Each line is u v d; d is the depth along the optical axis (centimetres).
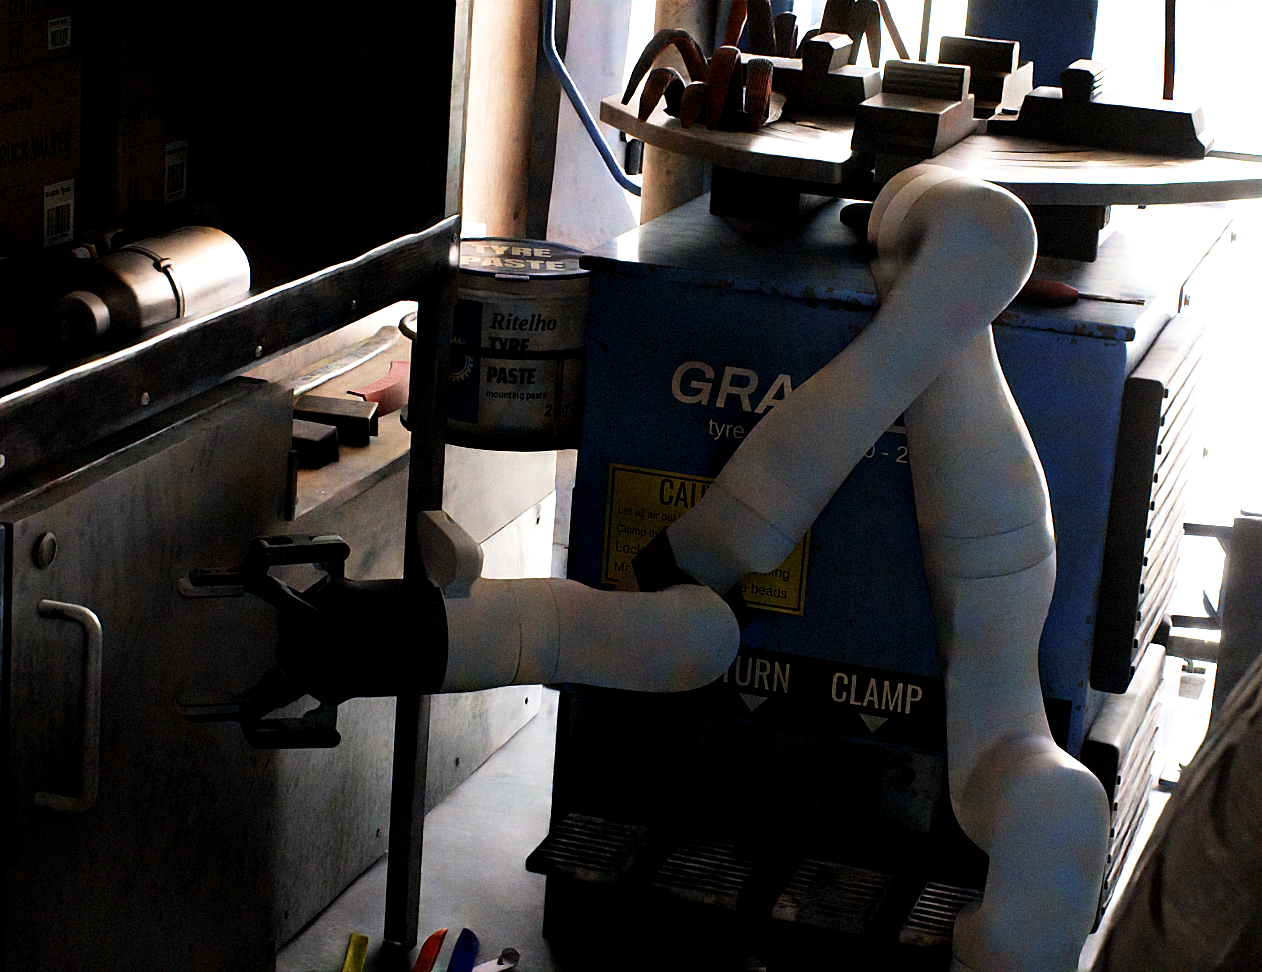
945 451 199.9
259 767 209.6
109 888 188.5
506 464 284.4
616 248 235.5
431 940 186.4
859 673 233.5
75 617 172.8
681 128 239.3
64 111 212.0
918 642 231.5
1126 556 225.4
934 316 191.7
